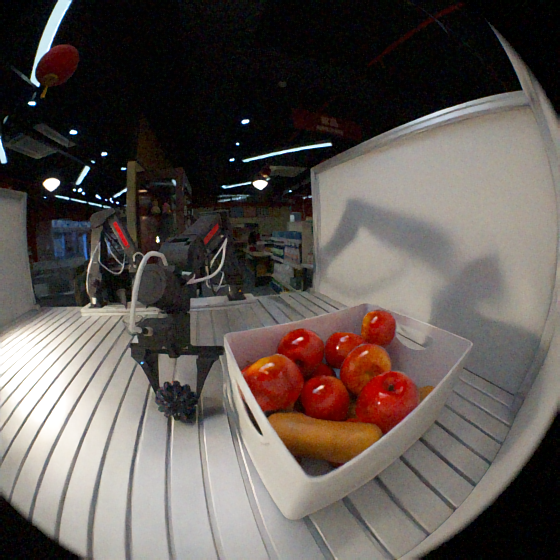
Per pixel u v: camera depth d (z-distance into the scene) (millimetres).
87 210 6888
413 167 428
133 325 201
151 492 134
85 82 1058
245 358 327
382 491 113
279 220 7908
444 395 163
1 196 441
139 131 1639
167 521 95
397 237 533
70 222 5015
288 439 160
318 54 1058
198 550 55
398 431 109
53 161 2972
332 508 112
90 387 322
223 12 588
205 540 73
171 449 221
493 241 232
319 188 942
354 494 125
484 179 227
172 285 296
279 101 2529
